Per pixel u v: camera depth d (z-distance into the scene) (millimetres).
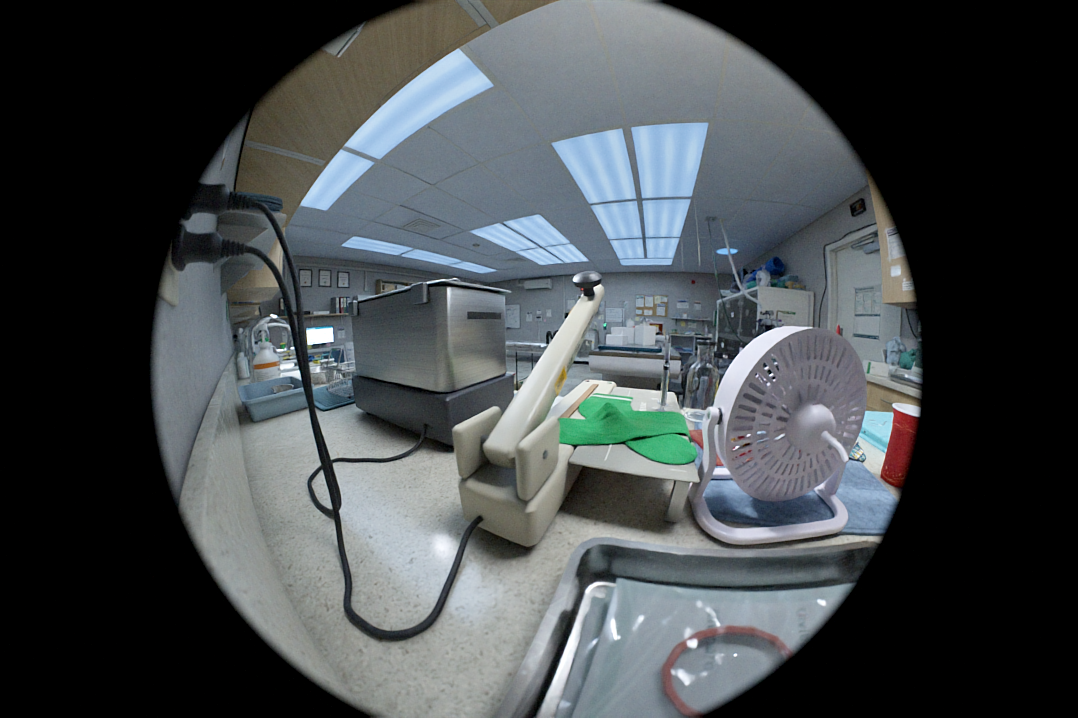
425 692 60
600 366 1679
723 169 1391
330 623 84
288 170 485
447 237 3455
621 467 210
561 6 386
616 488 266
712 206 2070
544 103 1029
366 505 216
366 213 2219
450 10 167
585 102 1002
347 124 407
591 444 258
